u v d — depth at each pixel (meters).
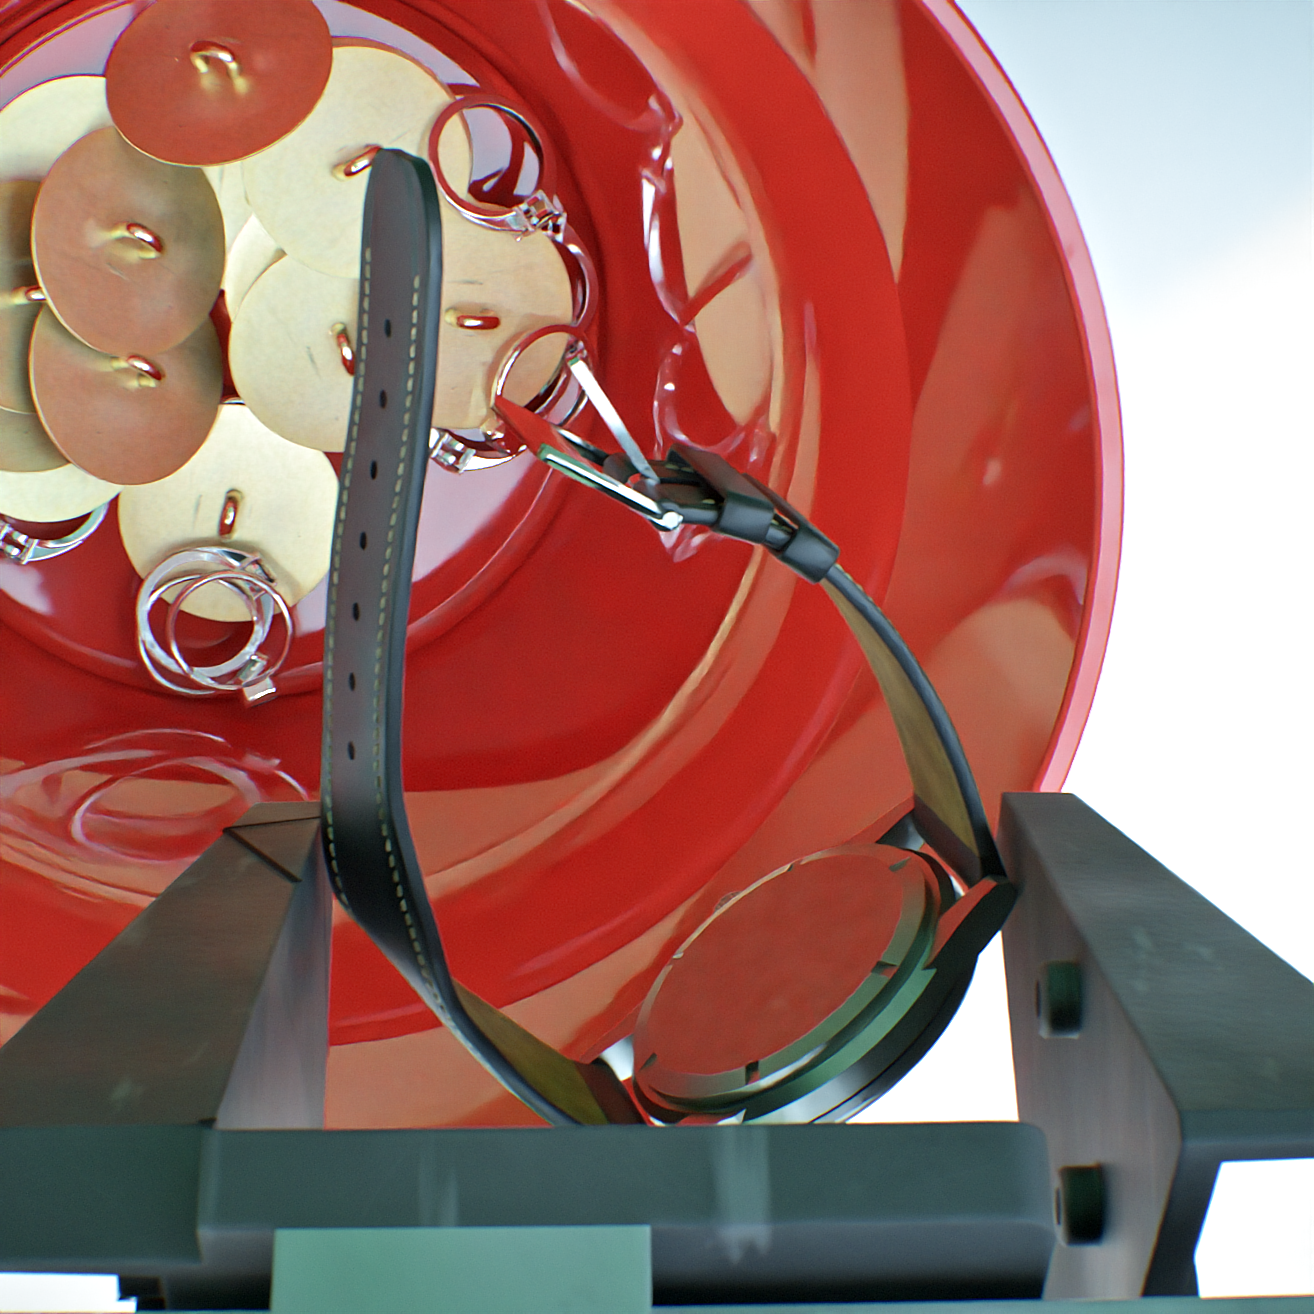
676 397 0.504
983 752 0.408
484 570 0.541
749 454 0.472
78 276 0.496
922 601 0.432
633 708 0.477
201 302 0.512
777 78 0.426
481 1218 0.204
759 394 0.468
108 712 0.521
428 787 0.495
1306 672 0.576
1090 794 0.574
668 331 0.506
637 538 0.507
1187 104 0.549
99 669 0.531
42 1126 0.213
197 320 0.511
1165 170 0.551
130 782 0.496
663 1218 0.204
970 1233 0.205
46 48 0.509
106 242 0.499
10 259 0.497
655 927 0.446
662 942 0.442
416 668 0.535
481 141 0.524
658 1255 0.207
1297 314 0.561
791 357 0.455
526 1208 0.204
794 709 0.449
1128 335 0.556
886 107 0.404
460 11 0.503
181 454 0.514
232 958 0.253
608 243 0.525
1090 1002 0.252
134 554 0.529
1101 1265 0.247
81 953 0.442
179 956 0.253
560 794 0.473
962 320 0.415
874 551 0.443
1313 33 0.550
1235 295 0.558
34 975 0.436
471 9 0.496
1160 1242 0.223
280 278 0.507
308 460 0.525
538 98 0.518
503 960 0.450
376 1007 0.447
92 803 0.482
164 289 0.507
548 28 0.471
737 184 0.450
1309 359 0.563
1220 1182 0.596
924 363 0.430
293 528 0.528
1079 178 0.549
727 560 0.473
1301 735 0.579
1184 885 0.272
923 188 0.409
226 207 0.514
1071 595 0.395
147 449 0.510
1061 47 0.543
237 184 0.513
